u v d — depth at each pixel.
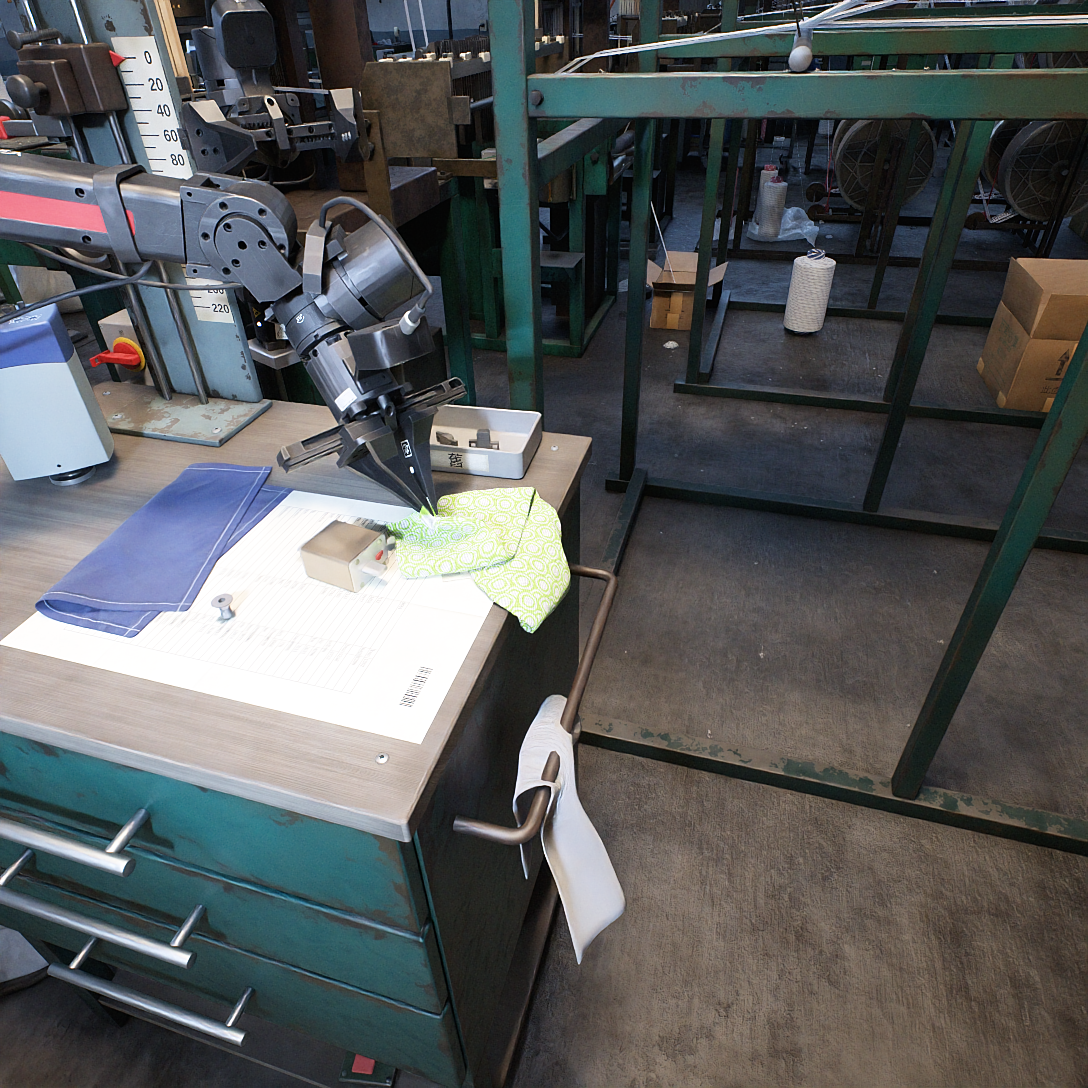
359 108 0.697
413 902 0.485
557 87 0.787
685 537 1.948
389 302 0.555
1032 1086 0.958
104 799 0.530
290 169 1.436
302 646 0.521
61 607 0.560
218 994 0.738
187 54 1.347
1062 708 1.454
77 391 0.659
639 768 1.370
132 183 0.489
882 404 2.462
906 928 1.124
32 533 0.645
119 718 0.473
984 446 2.283
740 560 1.862
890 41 1.378
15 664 0.515
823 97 0.725
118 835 0.503
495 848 0.668
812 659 1.580
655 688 1.527
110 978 1.010
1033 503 0.897
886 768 1.354
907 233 4.267
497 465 0.688
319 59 1.297
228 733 0.461
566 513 0.746
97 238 0.499
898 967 1.079
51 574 0.597
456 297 1.843
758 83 0.733
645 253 1.727
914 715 1.451
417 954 0.529
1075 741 1.390
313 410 0.826
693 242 4.247
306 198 1.385
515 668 0.640
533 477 0.696
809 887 1.179
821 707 1.474
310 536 0.629
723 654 1.600
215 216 0.498
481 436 0.718
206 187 0.495
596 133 1.122
